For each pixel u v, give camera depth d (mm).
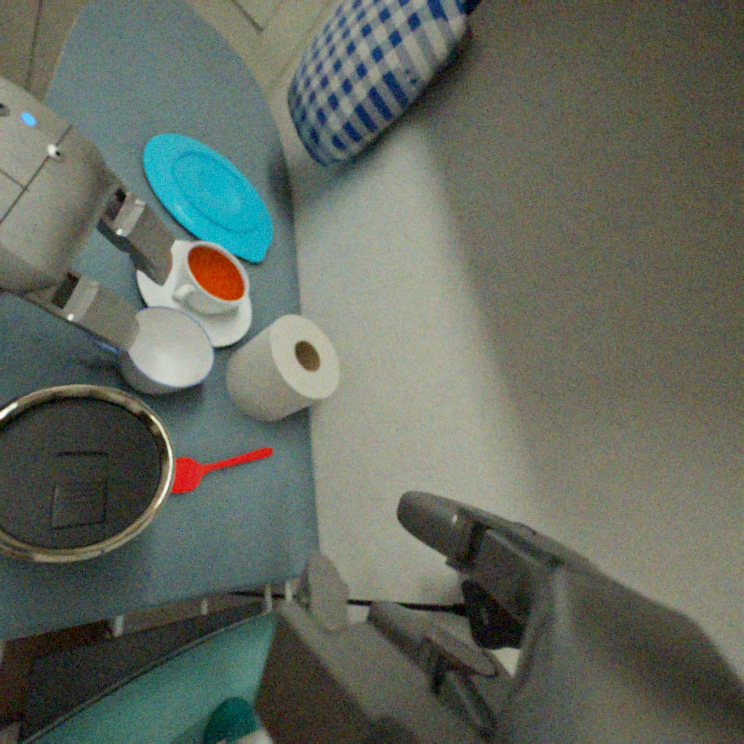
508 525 138
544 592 90
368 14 418
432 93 491
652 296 273
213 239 498
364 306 502
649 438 257
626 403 271
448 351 390
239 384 426
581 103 342
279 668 86
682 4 298
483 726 114
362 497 434
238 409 442
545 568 116
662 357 261
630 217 294
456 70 468
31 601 256
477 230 395
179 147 512
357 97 452
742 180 250
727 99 265
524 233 356
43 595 262
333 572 123
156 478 196
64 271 171
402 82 438
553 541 133
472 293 384
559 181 341
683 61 289
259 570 389
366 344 483
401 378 429
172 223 468
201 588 341
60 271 169
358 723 68
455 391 374
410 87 443
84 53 461
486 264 379
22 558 142
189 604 682
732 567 218
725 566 220
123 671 285
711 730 53
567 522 282
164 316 353
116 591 293
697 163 270
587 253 311
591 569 108
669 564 237
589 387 290
